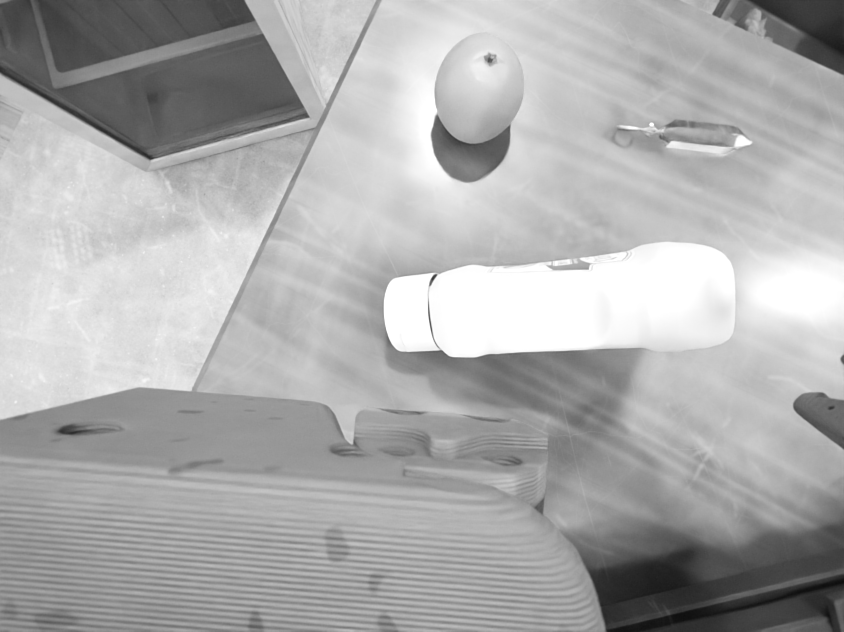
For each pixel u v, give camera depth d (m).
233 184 1.004
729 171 0.240
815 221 0.239
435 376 0.240
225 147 0.972
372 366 0.240
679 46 0.240
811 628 0.198
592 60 0.241
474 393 0.240
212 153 0.983
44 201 1.007
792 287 0.239
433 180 0.241
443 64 0.204
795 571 0.228
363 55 0.242
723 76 0.240
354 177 0.241
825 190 0.239
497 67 0.192
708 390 0.239
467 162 0.241
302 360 0.241
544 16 0.241
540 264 0.187
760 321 0.239
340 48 1.005
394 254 0.241
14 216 1.007
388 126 0.241
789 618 0.202
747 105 0.240
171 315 1.003
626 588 0.238
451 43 0.241
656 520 0.239
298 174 0.242
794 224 0.239
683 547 0.238
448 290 0.177
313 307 0.241
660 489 0.239
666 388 0.239
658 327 0.148
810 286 0.239
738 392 0.239
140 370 1.002
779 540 0.238
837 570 0.223
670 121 0.240
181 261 1.004
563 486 0.239
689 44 0.240
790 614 0.204
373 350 0.240
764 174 0.240
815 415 0.108
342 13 1.005
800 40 0.996
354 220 0.241
